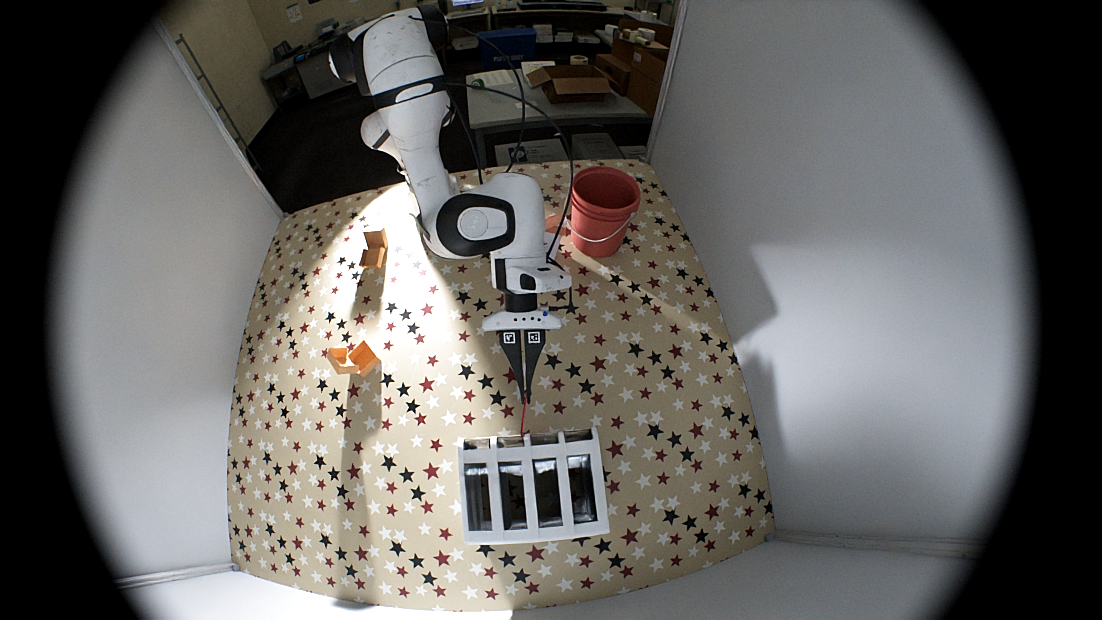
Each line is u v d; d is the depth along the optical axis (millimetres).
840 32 226
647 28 1462
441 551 573
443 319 819
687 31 613
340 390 729
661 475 652
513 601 526
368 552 556
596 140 1967
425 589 528
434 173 488
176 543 326
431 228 446
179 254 504
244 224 795
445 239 421
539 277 451
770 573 388
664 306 840
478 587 539
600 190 863
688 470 654
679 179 930
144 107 287
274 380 730
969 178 136
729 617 304
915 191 219
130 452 289
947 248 188
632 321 819
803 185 450
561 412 719
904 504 238
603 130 2599
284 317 820
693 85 697
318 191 2311
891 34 154
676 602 421
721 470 649
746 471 643
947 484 174
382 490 627
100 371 252
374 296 850
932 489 196
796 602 259
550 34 3282
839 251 399
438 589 531
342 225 980
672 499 626
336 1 2424
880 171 270
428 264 896
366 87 357
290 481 611
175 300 495
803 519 476
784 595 293
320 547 544
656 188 1049
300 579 493
